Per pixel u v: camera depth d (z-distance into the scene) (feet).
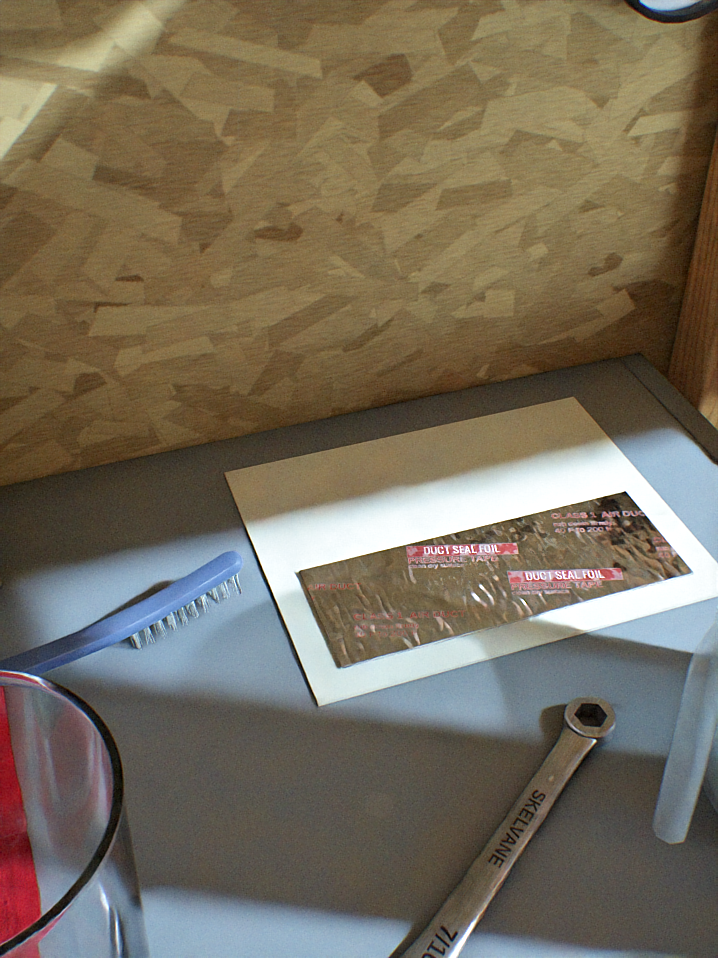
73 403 1.855
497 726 1.499
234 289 1.827
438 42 1.691
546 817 1.390
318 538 1.780
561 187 1.918
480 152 1.826
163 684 1.558
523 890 1.314
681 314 2.155
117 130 1.610
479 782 1.430
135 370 1.856
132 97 1.589
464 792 1.419
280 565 1.733
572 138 1.868
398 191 1.819
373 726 1.500
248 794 1.419
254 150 1.696
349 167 1.765
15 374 1.788
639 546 1.752
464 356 2.069
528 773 1.440
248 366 1.925
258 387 1.958
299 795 1.417
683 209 2.033
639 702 1.528
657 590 1.686
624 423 2.018
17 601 1.684
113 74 1.562
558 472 1.904
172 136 1.642
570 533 1.776
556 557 1.734
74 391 1.842
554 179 1.904
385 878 1.328
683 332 2.161
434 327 2.007
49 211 1.648
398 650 1.589
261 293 1.848
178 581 1.615
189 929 1.280
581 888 1.316
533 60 1.760
